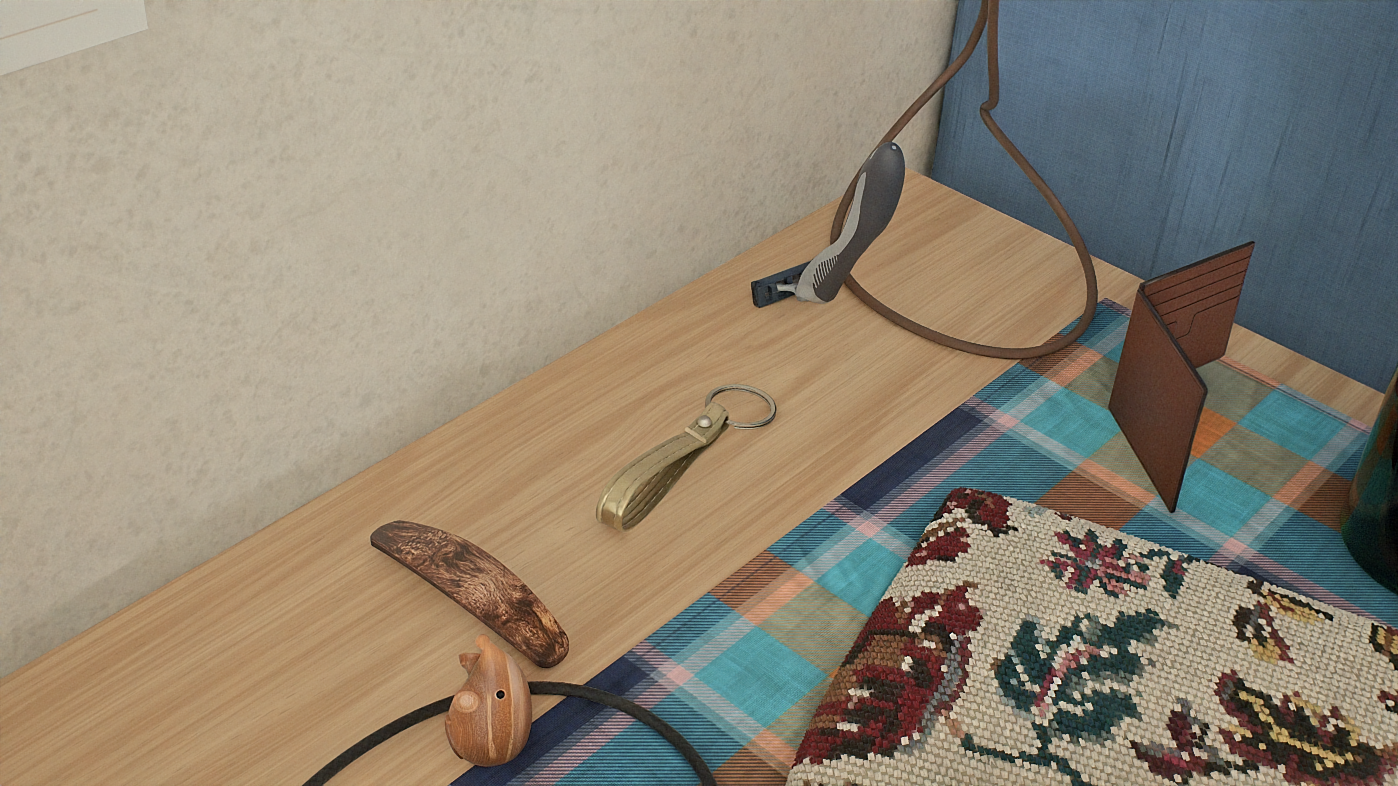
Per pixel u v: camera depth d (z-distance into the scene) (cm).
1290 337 87.3
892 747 56.2
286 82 61.3
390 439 74.9
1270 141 83.1
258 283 64.7
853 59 89.0
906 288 82.6
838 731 57.2
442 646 62.7
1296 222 84.0
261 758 58.2
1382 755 55.7
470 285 74.1
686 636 63.5
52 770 57.4
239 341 65.4
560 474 70.6
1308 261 84.4
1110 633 59.7
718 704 60.9
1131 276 84.3
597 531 68.0
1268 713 56.9
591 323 82.2
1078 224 93.6
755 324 79.7
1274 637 59.9
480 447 71.8
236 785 57.3
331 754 58.5
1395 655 59.6
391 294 70.6
